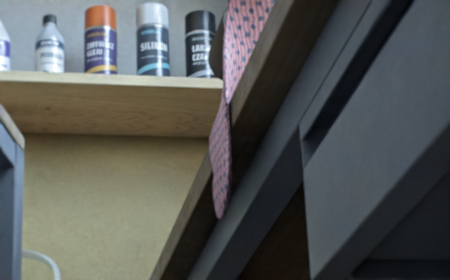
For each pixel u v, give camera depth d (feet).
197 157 8.332
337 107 3.171
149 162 8.258
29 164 8.106
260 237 4.195
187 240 4.614
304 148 3.243
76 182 8.114
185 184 8.242
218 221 4.400
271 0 3.931
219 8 8.802
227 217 4.239
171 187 8.217
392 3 2.676
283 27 3.089
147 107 7.896
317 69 3.135
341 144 2.879
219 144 3.747
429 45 2.322
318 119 3.237
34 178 8.075
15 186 4.050
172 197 8.191
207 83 7.673
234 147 3.797
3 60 7.844
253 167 3.851
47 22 7.970
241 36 3.925
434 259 3.117
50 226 7.969
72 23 8.554
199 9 8.771
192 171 8.287
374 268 3.123
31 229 7.939
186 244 4.657
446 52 2.235
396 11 2.710
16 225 4.011
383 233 2.780
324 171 3.017
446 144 2.308
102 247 7.976
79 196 8.081
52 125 8.095
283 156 3.527
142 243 8.033
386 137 2.556
